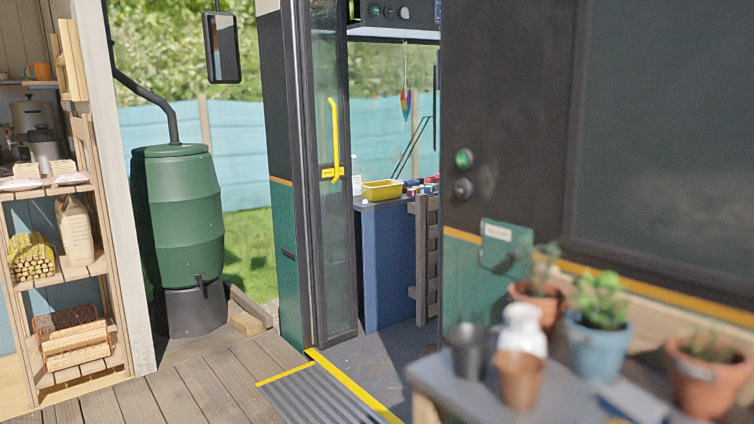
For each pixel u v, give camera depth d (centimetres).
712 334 84.3
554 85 116.5
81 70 209.7
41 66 258.1
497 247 139.1
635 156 103.8
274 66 235.4
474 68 135.5
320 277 251.4
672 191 99.0
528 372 91.2
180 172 258.4
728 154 90.0
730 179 90.4
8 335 265.1
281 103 235.9
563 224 120.4
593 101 109.2
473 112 138.4
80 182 219.9
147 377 242.2
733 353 85.0
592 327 97.1
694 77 92.4
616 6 101.8
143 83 686.0
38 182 210.8
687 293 100.0
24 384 239.0
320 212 244.2
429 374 98.9
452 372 99.4
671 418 84.1
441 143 159.1
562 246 121.6
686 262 99.0
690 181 96.0
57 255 271.9
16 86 312.8
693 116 93.7
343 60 236.8
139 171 257.3
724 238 92.8
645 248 105.3
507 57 126.0
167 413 214.4
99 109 210.7
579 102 111.7
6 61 360.4
